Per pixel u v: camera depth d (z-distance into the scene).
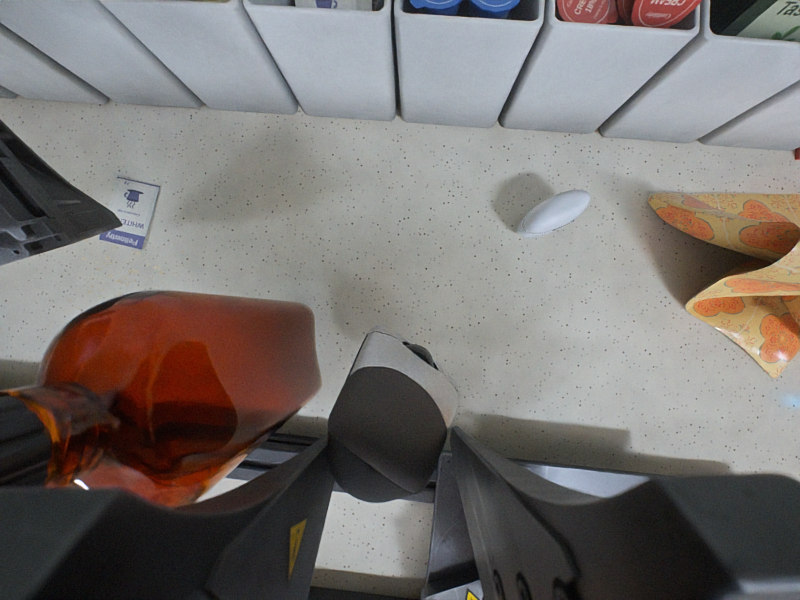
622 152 0.269
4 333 0.271
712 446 0.257
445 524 0.223
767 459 0.256
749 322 0.251
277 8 0.174
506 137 0.271
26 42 0.215
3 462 0.062
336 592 0.252
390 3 0.174
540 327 0.264
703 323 0.262
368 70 0.214
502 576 0.078
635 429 0.259
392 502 0.259
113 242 0.270
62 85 0.254
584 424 0.260
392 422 0.115
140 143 0.276
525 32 0.175
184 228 0.272
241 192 0.273
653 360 0.261
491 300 0.265
